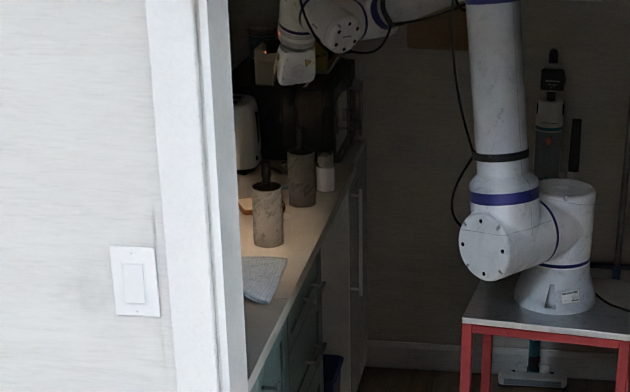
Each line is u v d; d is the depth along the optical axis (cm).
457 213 411.1
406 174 406.1
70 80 173.7
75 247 185.2
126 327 190.7
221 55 177.2
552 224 277.6
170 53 169.4
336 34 293.3
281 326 253.3
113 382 195.3
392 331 432.3
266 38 373.6
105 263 186.1
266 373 255.0
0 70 173.6
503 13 255.5
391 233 415.8
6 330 192.3
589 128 395.3
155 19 167.5
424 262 419.7
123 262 185.1
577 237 285.1
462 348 291.8
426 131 399.1
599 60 385.3
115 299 188.1
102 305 189.3
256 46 374.4
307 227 300.7
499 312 291.3
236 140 332.5
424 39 385.0
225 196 184.4
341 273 364.5
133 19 169.2
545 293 290.4
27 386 196.6
